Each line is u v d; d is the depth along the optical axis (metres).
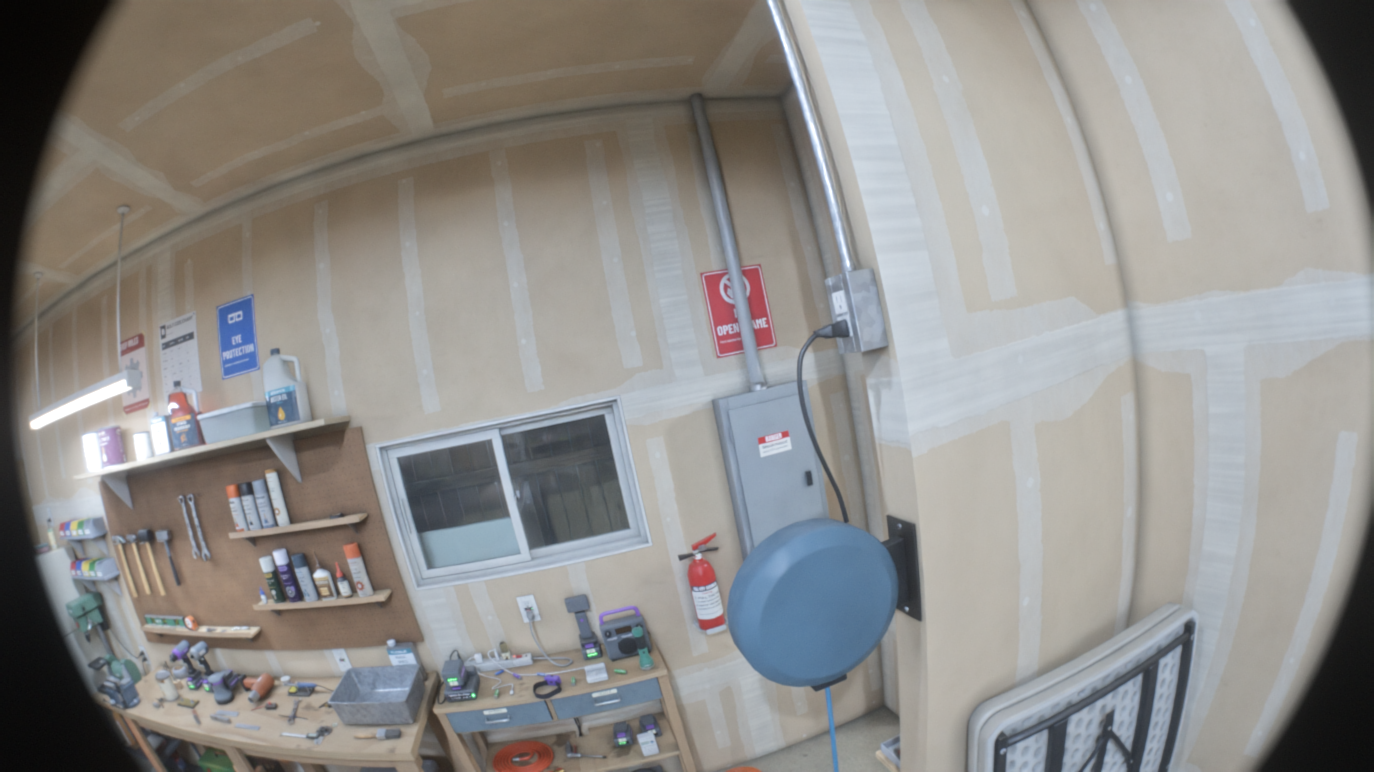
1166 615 0.751
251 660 1.591
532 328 2.043
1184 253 0.768
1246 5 0.361
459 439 2.001
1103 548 0.918
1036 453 0.851
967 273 0.819
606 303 2.118
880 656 2.377
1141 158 0.815
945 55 0.844
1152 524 0.923
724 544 2.198
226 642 1.539
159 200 1.283
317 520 1.748
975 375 0.814
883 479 0.866
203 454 1.614
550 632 2.002
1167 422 0.878
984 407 0.818
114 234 1.226
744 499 2.124
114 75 0.546
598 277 2.114
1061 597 0.876
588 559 2.059
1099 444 0.910
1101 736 0.676
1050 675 0.787
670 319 2.178
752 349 2.189
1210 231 0.684
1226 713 0.543
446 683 1.593
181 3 0.552
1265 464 0.590
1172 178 0.748
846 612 0.747
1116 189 0.913
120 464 1.313
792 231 2.326
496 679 1.786
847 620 0.748
